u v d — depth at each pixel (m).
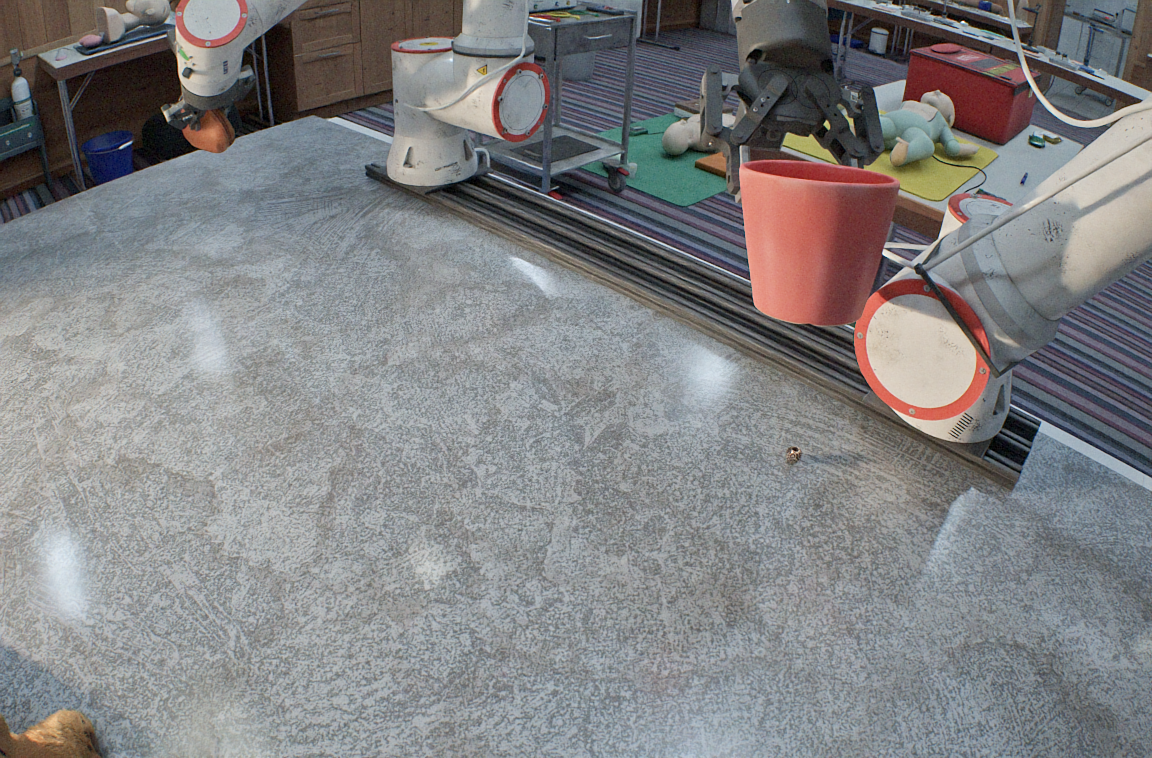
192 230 1.058
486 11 0.929
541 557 0.585
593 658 0.508
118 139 3.323
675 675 0.496
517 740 0.450
